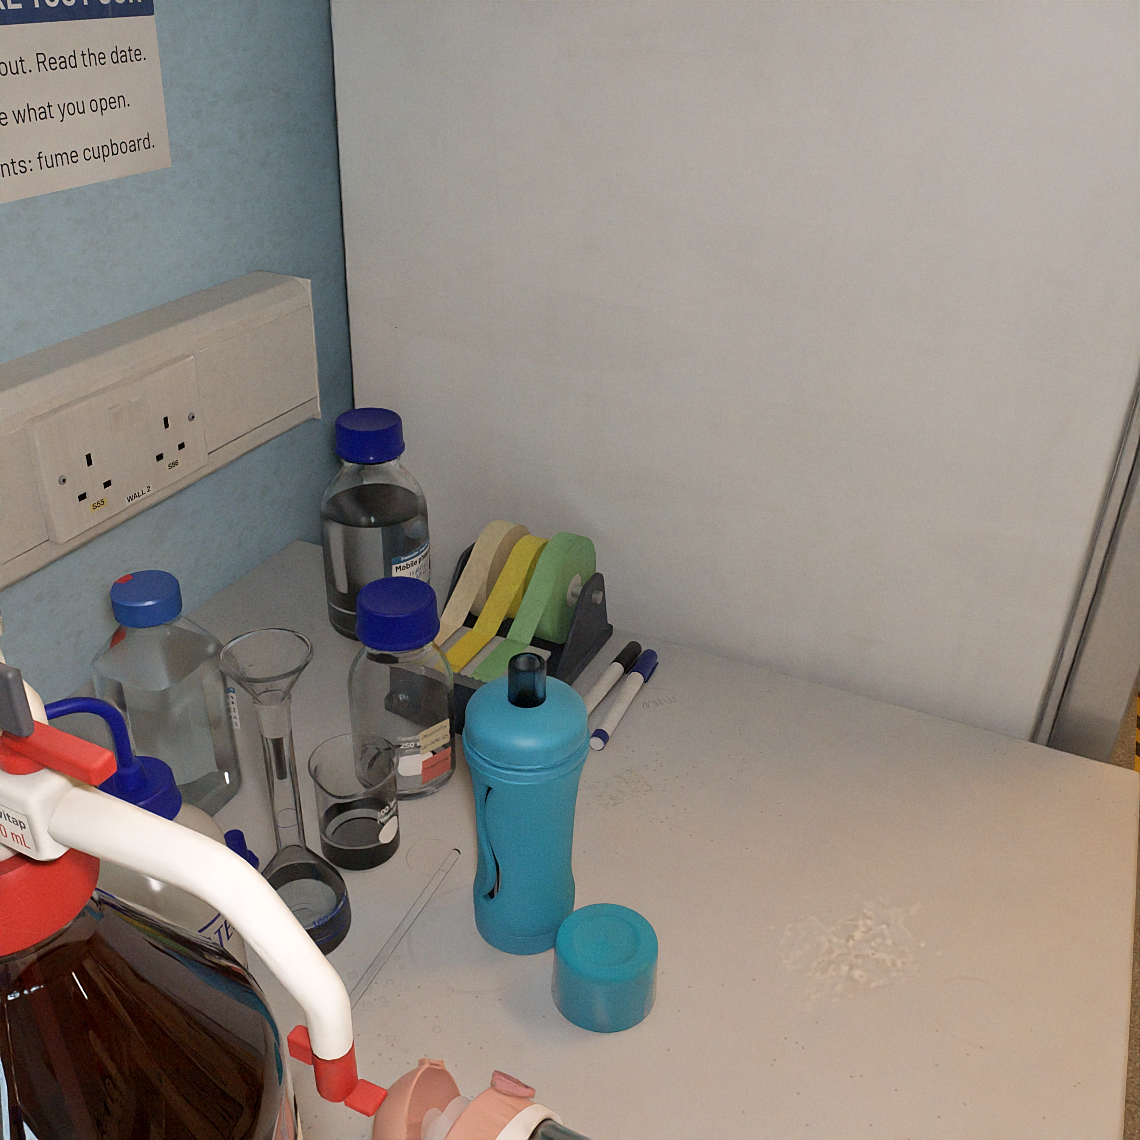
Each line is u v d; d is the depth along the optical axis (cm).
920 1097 56.4
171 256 82.7
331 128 96.0
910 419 78.8
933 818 74.9
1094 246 68.7
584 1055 58.1
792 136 73.6
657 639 93.1
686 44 73.8
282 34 87.4
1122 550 76.4
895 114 70.2
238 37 83.2
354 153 88.4
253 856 68.8
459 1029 59.3
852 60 69.9
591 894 68.1
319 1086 26.6
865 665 89.3
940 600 84.0
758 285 79.2
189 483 82.7
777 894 68.5
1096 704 82.2
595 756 79.5
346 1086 26.6
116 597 64.5
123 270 78.8
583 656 87.8
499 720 56.5
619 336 85.7
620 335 85.6
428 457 98.9
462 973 62.5
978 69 67.0
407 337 94.1
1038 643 82.1
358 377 98.3
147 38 75.3
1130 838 73.5
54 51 68.8
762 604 90.9
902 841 72.9
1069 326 71.4
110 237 77.0
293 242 95.2
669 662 90.1
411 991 61.3
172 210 81.6
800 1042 59.2
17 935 28.3
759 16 71.1
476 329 90.9
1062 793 77.4
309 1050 26.5
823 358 79.5
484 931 64.0
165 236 81.7
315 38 91.1
